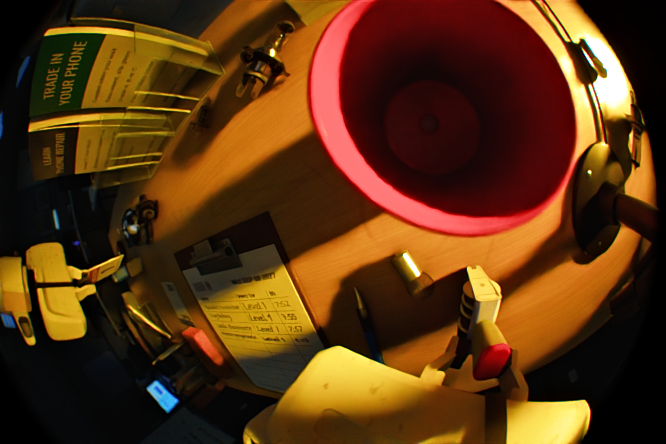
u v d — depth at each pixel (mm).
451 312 159
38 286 103
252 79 148
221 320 303
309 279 211
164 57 144
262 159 195
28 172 1546
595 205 67
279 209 202
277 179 194
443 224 63
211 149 219
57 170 133
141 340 573
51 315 102
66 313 130
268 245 215
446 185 109
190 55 165
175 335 465
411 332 181
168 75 173
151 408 2062
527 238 116
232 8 156
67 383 1082
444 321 164
